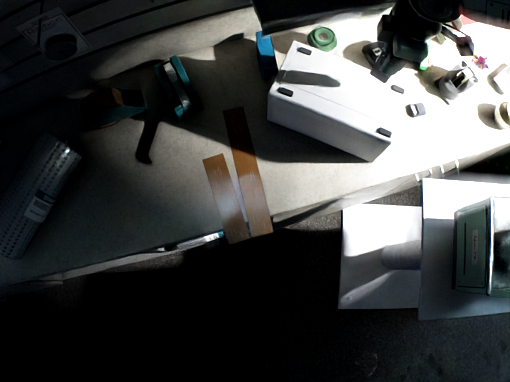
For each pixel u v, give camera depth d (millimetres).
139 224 814
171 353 1552
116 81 890
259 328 1574
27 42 637
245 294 1607
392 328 1558
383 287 1587
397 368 1514
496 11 332
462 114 859
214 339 1565
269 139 850
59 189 784
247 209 818
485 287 641
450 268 862
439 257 869
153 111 870
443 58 894
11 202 708
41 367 1525
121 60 838
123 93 843
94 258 799
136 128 862
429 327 1551
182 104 808
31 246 805
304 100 712
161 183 833
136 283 1621
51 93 855
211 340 1564
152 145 852
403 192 1689
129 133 860
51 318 1582
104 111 782
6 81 600
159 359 1545
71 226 815
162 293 1611
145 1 667
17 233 717
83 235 810
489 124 853
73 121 870
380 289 1586
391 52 510
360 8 525
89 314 1589
